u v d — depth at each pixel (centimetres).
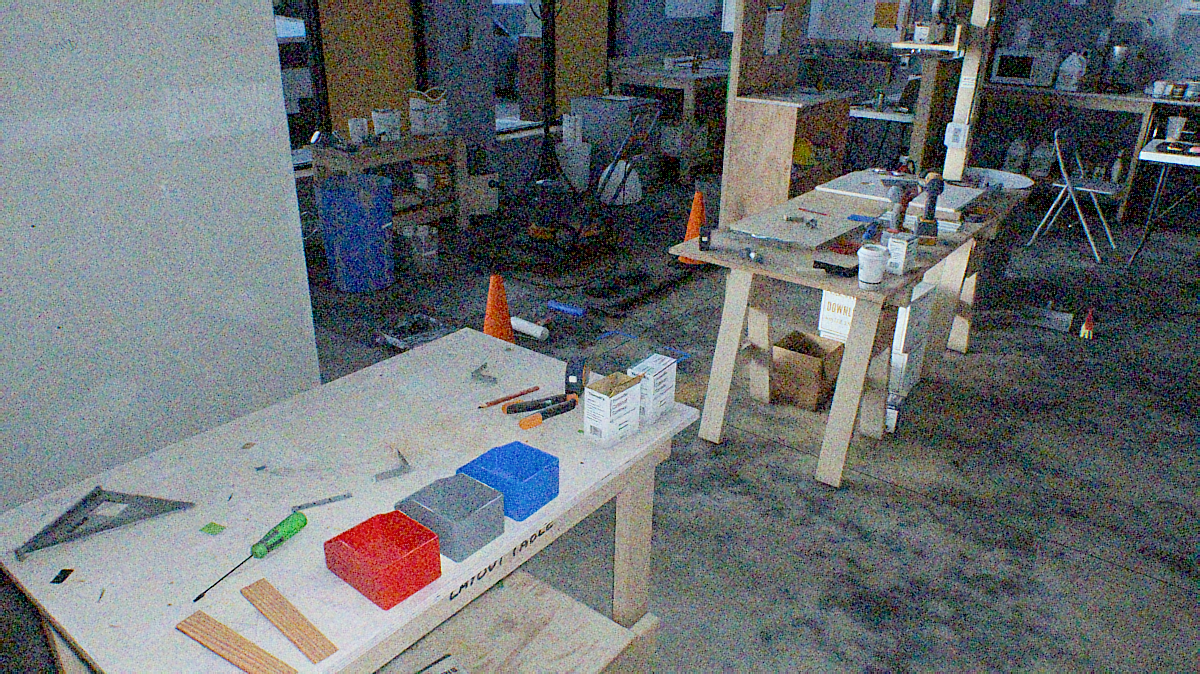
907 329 340.0
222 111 260.0
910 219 325.1
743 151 505.9
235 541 131.2
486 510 128.8
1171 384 373.9
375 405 173.6
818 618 231.7
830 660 217.4
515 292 468.5
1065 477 301.0
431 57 587.8
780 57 528.6
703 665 215.0
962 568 252.8
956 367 386.6
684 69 741.6
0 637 219.6
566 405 170.7
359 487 145.6
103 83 231.6
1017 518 277.2
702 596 239.2
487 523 129.8
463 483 137.2
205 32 249.8
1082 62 664.6
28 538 130.9
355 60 552.2
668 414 172.3
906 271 267.0
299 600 119.1
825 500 284.9
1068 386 370.2
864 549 260.5
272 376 299.5
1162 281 506.7
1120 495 290.9
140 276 253.3
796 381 344.3
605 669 179.7
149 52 238.9
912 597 240.4
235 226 273.4
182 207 257.9
